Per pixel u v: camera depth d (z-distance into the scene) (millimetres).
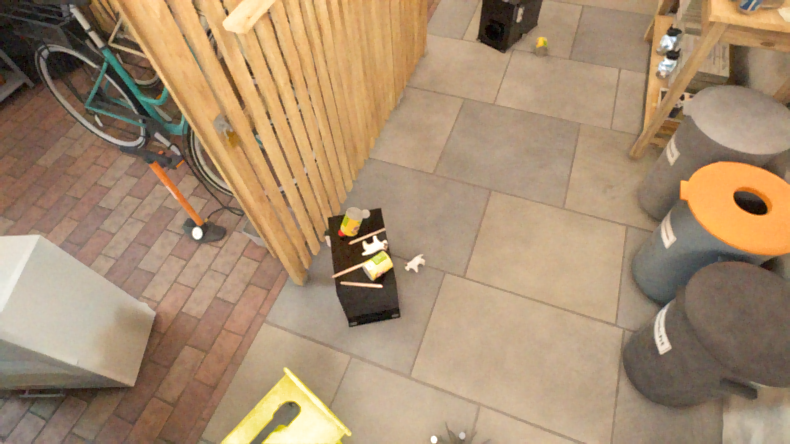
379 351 1947
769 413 1501
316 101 1732
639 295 2021
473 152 2547
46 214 2475
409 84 2897
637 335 1766
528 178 2422
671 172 1997
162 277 2212
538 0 2947
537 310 2009
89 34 2057
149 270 2240
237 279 2183
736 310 1324
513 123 2654
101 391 1920
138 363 1960
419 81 2908
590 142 2538
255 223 1646
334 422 1474
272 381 1903
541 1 2991
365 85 2174
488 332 1966
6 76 3028
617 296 2024
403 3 2361
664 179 2055
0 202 2542
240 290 2149
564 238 2205
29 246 1442
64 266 1563
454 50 3064
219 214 2407
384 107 2602
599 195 2334
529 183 2403
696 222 1550
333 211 2285
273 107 1457
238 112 1290
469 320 2001
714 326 1305
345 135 2125
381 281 1760
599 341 1917
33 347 1420
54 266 1519
